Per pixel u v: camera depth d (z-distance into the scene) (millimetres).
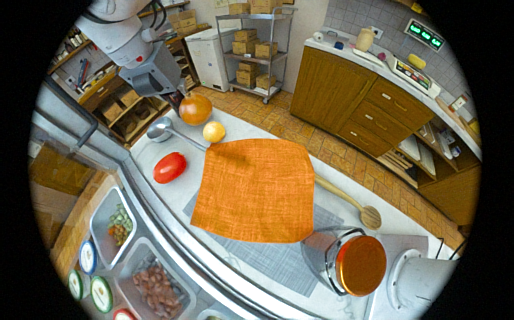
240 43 1129
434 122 679
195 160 250
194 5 1146
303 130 1412
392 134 785
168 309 132
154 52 138
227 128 287
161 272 172
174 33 1110
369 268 74
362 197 201
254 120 1500
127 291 131
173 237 174
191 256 161
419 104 485
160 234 165
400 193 990
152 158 257
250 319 109
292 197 209
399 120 671
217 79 1610
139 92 168
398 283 98
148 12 826
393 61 522
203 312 126
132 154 266
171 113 329
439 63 366
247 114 1554
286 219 192
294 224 188
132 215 198
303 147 266
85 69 684
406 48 510
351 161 1207
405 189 1001
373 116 815
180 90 243
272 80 1520
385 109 705
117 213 233
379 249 80
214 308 142
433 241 128
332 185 197
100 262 165
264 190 216
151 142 281
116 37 76
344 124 1076
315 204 202
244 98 1720
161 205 205
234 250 173
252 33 1092
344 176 224
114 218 229
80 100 626
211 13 1204
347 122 1037
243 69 1501
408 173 966
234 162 215
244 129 284
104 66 904
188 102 231
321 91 973
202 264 160
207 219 194
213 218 195
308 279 146
